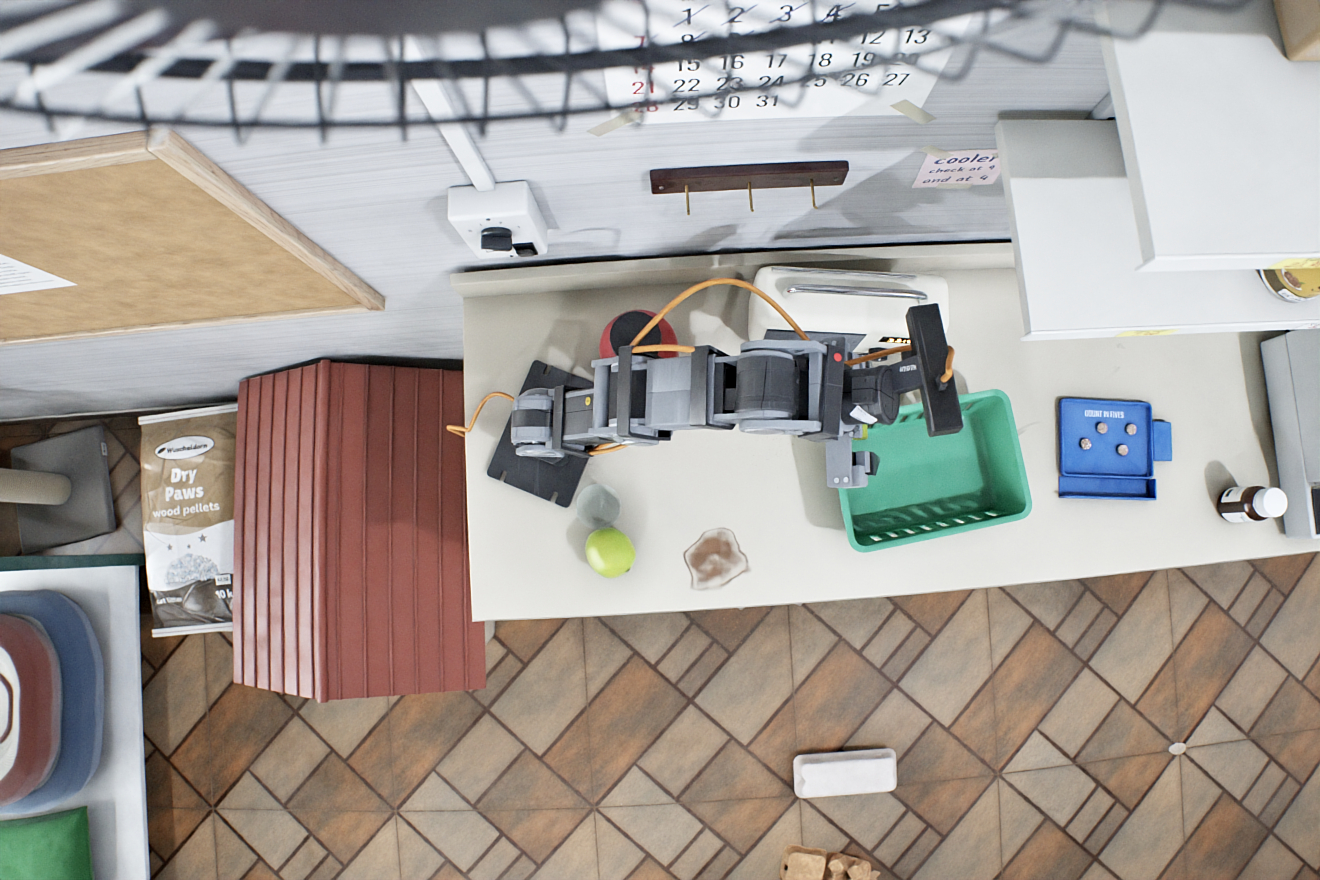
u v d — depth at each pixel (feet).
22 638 5.555
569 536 3.912
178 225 2.956
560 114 0.674
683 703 6.659
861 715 6.642
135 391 6.056
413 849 6.490
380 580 5.308
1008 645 6.711
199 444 6.143
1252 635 6.705
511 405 3.994
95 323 4.070
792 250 3.978
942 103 2.579
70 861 5.729
